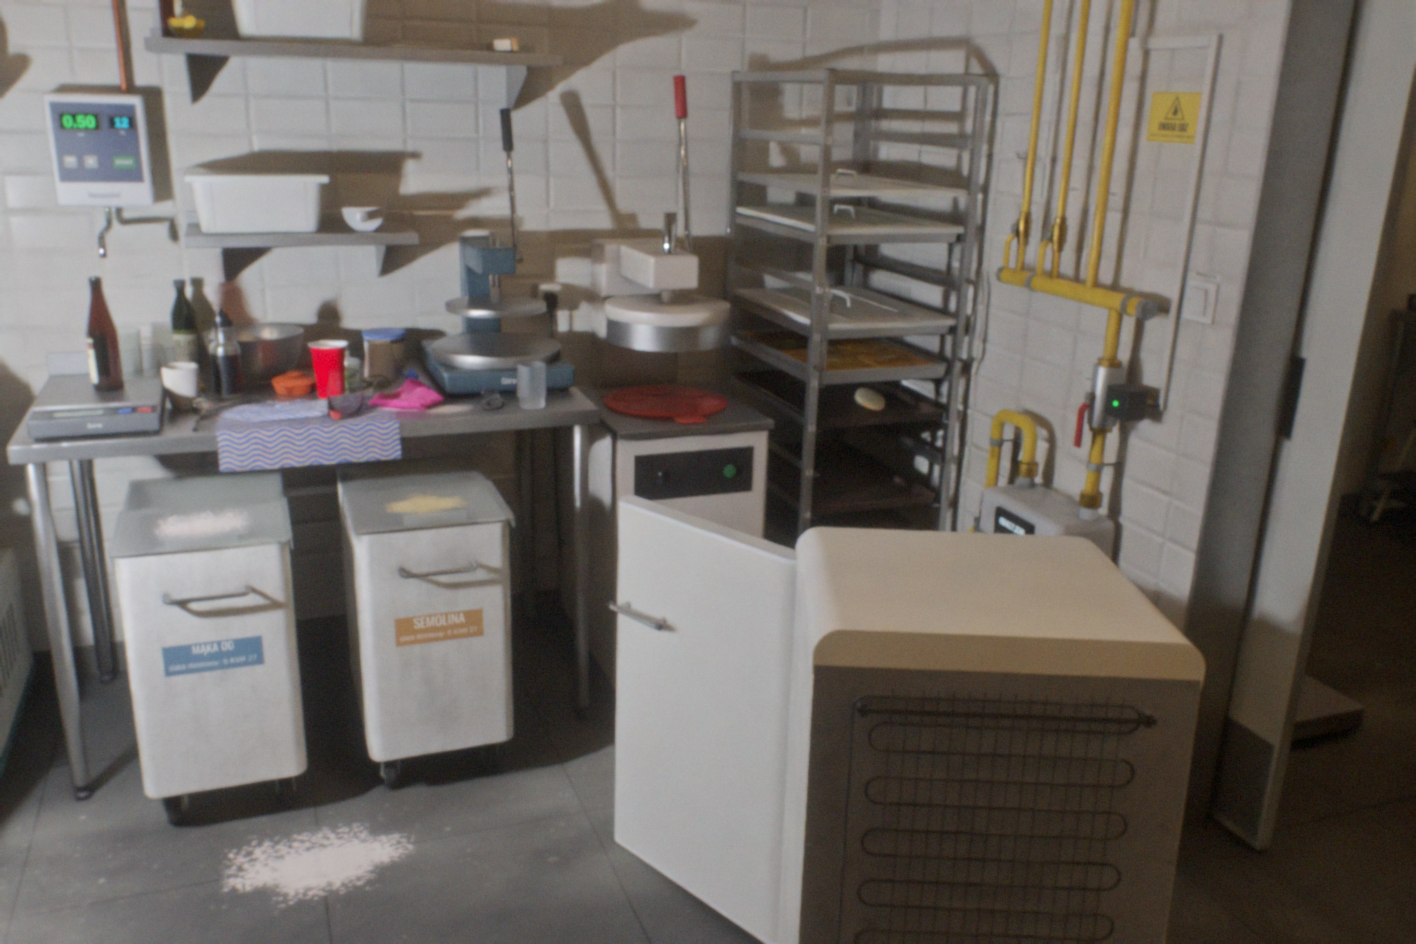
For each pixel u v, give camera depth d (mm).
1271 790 2688
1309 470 2513
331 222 3250
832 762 1725
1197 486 2589
